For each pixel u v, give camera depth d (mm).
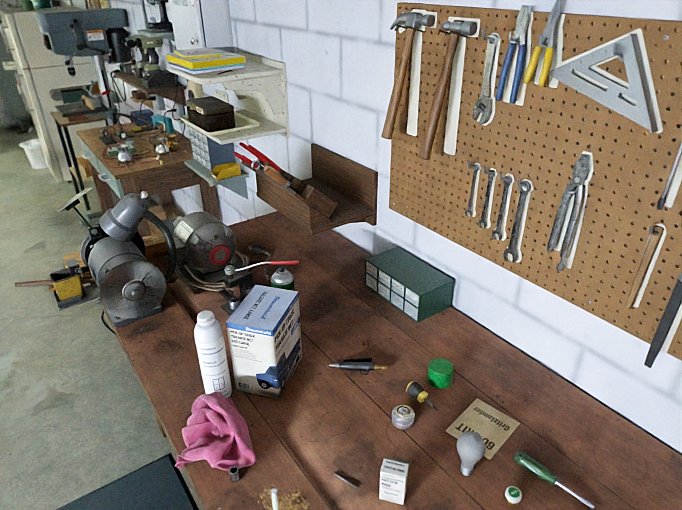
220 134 2026
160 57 3225
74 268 1573
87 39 3451
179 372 1334
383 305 1586
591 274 1125
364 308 1574
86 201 4360
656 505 993
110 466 2136
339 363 1332
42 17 3244
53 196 4679
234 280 1508
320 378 1309
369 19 1511
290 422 1184
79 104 3719
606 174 1030
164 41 3073
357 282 1703
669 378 1074
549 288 1231
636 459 1085
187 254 1638
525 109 1139
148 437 2266
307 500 1011
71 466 2139
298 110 2009
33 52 4352
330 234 2009
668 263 981
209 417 1120
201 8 2171
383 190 1705
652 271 1011
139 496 2004
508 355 1378
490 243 1346
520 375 1310
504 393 1256
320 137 1934
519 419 1184
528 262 1260
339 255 1863
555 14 1002
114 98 4216
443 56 1290
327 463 1085
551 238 1148
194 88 2757
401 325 1497
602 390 1222
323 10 1683
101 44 3511
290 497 1017
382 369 1336
